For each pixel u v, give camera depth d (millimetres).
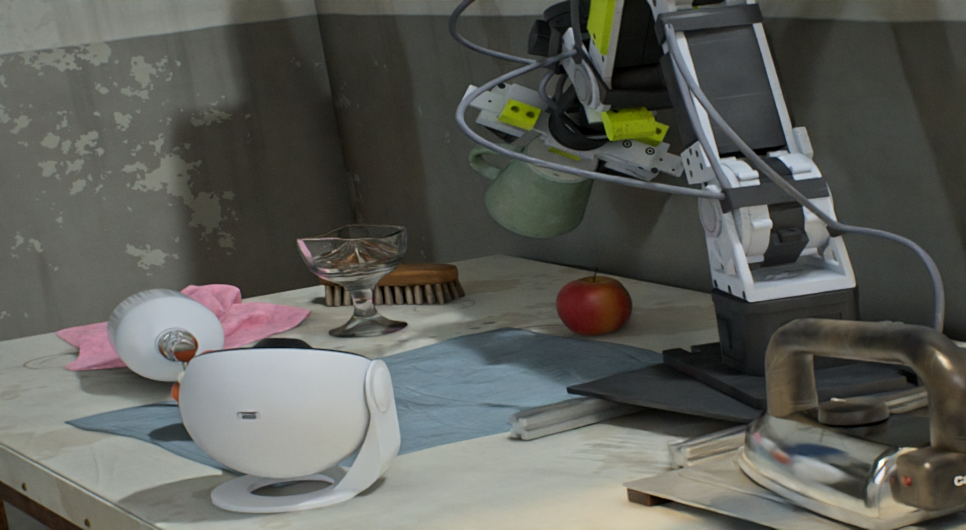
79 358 2273
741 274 1750
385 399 1661
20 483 1925
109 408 2045
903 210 2031
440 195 2805
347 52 2932
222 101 2947
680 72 1713
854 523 1413
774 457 1499
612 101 2013
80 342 2291
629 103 2015
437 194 2812
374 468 1657
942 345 1395
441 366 2069
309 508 1648
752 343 1757
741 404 1718
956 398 1384
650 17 1954
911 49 1967
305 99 2992
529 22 2516
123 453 1872
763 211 1747
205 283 2970
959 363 1387
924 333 1404
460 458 1744
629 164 2228
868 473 1404
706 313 2186
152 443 1896
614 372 1974
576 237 2544
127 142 2905
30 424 2014
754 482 1546
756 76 1804
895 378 1710
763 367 1757
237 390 1617
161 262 2943
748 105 1798
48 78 2854
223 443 1632
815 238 1771
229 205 2969
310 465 1645
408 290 2381
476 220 2740
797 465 1468
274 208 2994
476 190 2721
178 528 1632
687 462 1635
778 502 1494
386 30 2821
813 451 1458
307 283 3026
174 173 2934
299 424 1617
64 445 1922
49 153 2867
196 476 1773
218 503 1671
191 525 1637
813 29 2079
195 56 2925
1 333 2872
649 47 1986
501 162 2650
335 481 1695
